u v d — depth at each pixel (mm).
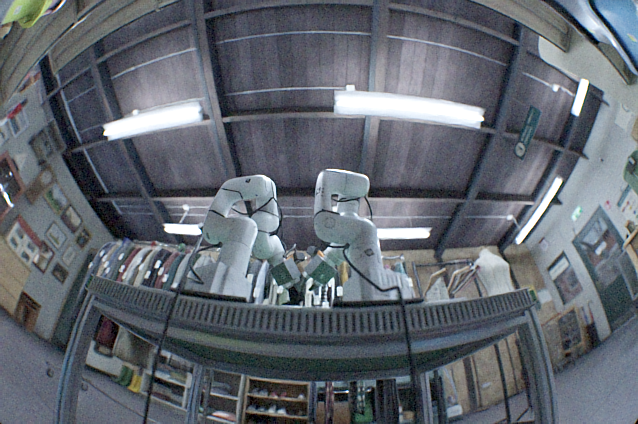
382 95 1793
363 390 887
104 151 2658
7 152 859
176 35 1699
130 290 358
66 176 2273
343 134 2602
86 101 2009
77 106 2020
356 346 340
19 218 1189
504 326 326
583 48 367
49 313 1613
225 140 2443
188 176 3059
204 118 2313
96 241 3026
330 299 1284
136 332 492
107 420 580
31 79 420
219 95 2134
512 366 2080
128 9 528
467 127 2197
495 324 341
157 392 1961
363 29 1760
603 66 289
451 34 1658
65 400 148
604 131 1578
